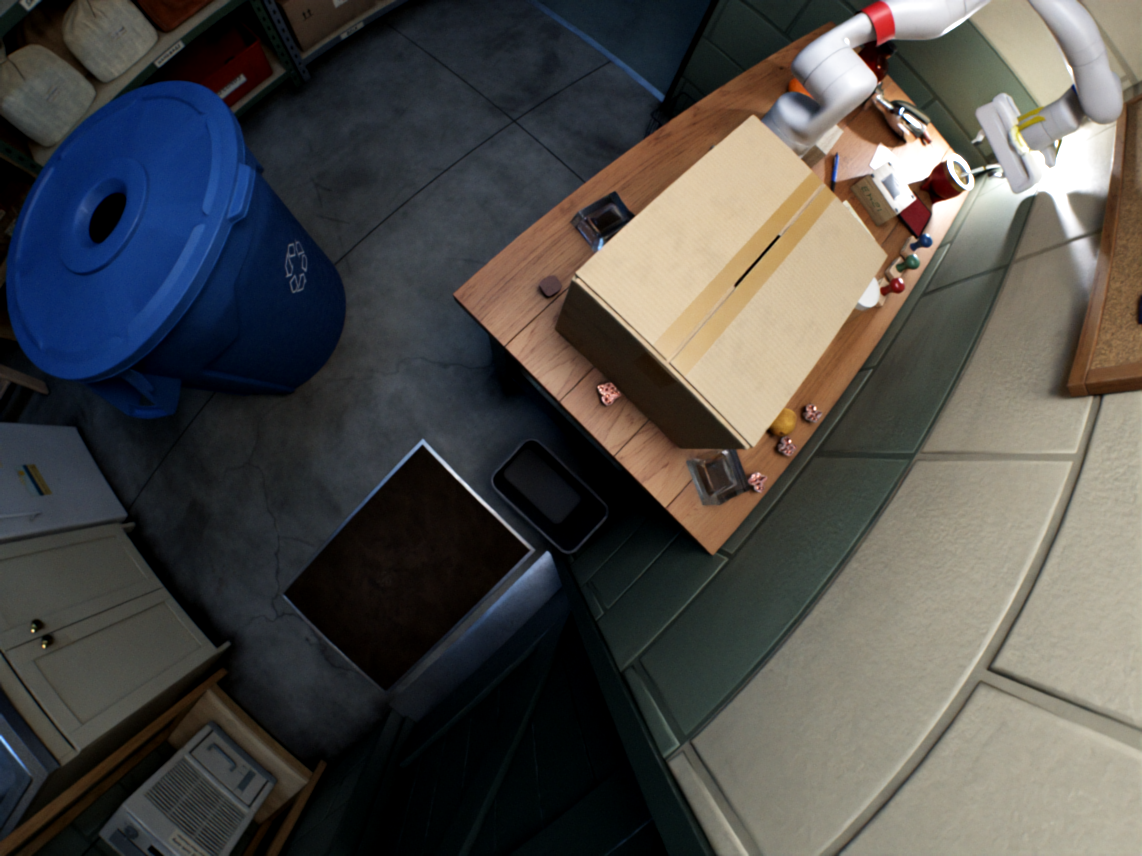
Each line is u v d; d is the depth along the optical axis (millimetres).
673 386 526
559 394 703
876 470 547
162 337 633
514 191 1587
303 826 985
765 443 750
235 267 744
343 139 1498
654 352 494
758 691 419
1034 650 213
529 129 1611
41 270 554
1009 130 580
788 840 250
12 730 437
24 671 548
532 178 1600
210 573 1337
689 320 498
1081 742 142
